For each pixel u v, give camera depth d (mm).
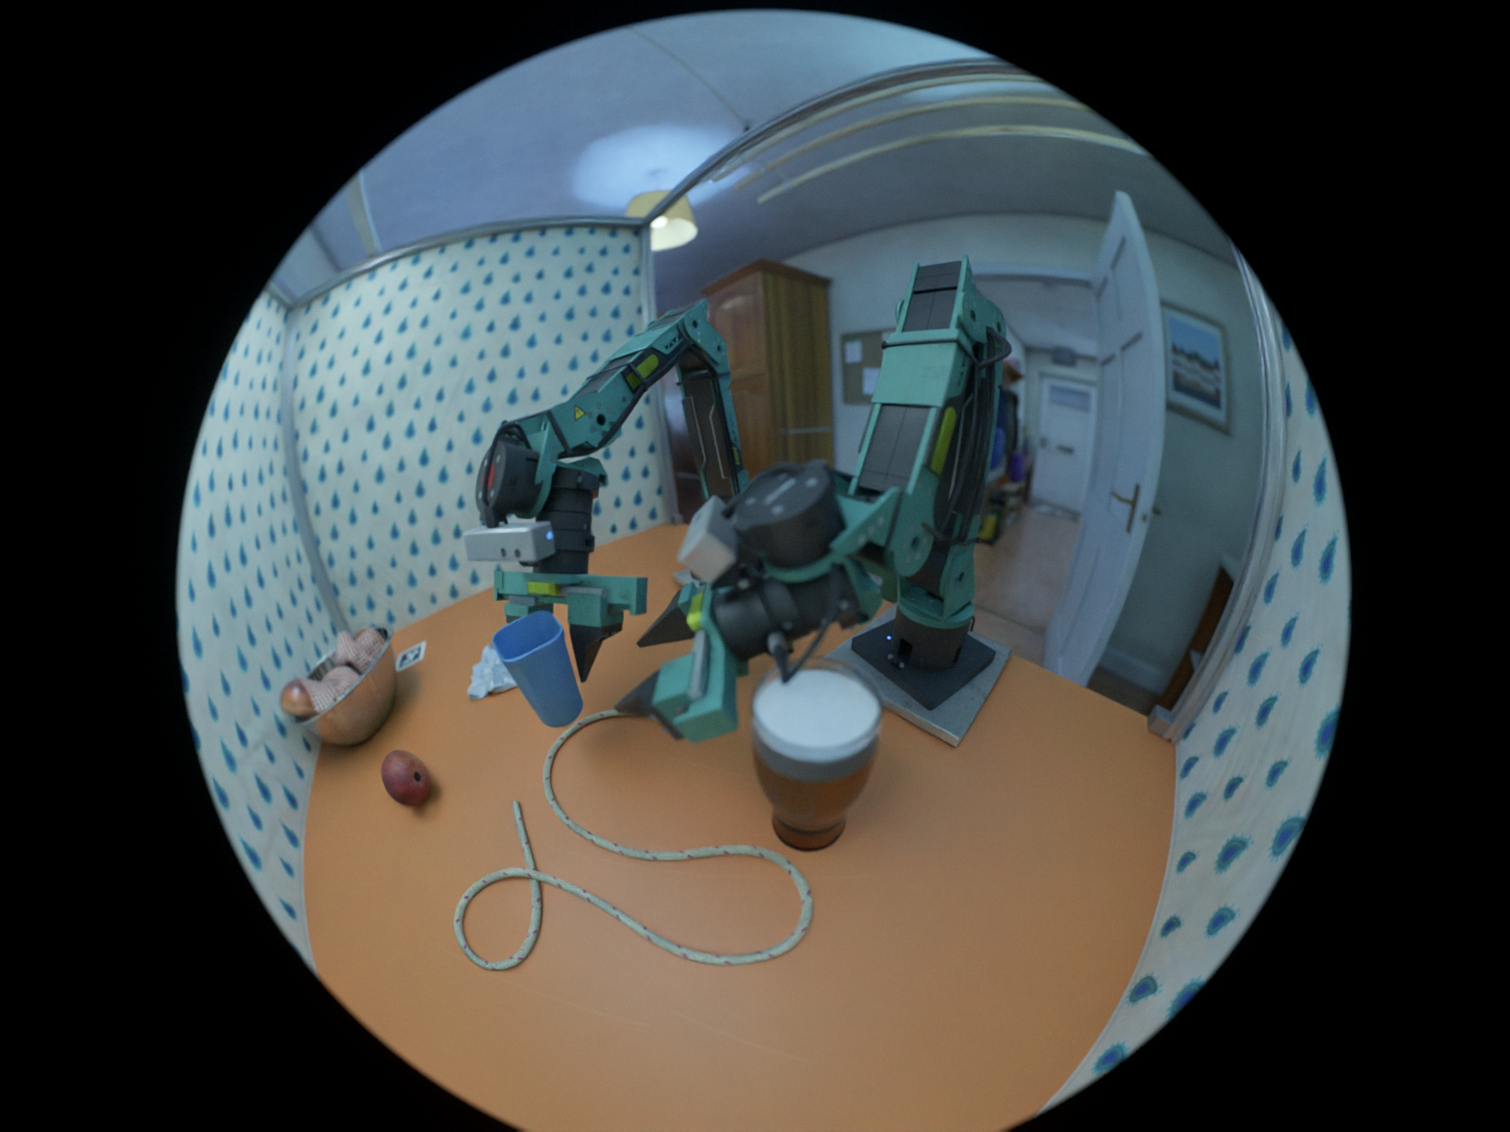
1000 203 711
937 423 221
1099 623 803
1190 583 873
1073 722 308
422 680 432
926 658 381
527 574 283
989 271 1071
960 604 359
